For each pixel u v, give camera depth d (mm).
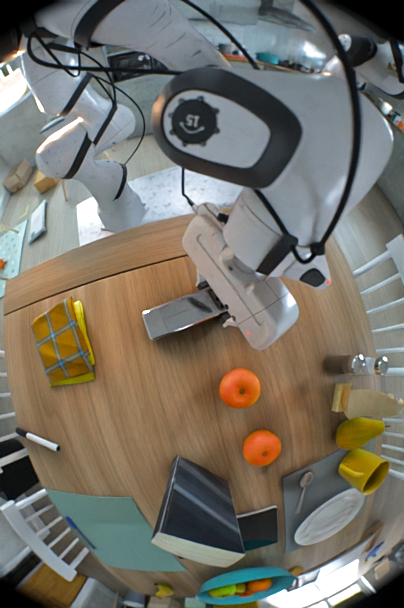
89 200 637
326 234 107
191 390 296
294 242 128
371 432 194
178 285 337
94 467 258
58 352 294
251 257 163
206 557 84
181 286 336
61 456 259
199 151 96
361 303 324
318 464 248
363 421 219
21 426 269
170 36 53
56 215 1304
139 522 220
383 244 1211
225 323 296
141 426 282
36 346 313
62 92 132
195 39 59
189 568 168
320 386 290
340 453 249
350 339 308
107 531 204
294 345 309
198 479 220
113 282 340
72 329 301
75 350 295
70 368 292
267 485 247
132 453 269
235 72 55
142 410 289
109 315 326
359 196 87
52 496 222
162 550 192
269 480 250
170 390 297
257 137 77
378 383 282
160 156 1426
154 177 653
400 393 901
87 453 265
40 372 301
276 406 286
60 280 345
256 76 54
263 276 225
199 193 625
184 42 63
